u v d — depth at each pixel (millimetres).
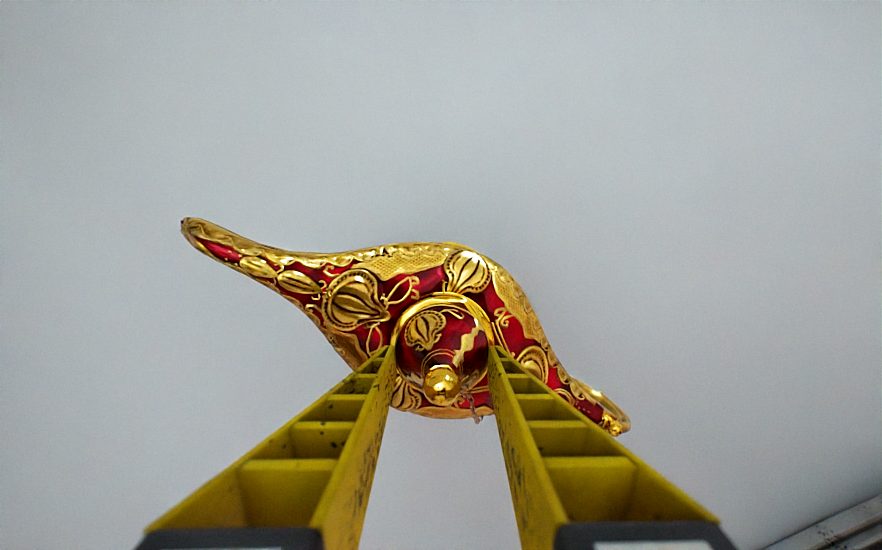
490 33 179
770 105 189
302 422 70
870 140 193
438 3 176
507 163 190
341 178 188
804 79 187
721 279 203
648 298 204
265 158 186
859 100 190
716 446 220
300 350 203
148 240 191
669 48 183
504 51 181
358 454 65
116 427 207
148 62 177
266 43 177
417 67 181
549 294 202
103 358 200
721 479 224
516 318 127
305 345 202
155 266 193
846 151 194
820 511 230
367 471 73
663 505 54
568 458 60
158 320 198
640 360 210
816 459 224
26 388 202
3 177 183
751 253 201
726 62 185
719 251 201
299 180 188
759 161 193
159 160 184
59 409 204
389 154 187
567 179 192
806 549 221
